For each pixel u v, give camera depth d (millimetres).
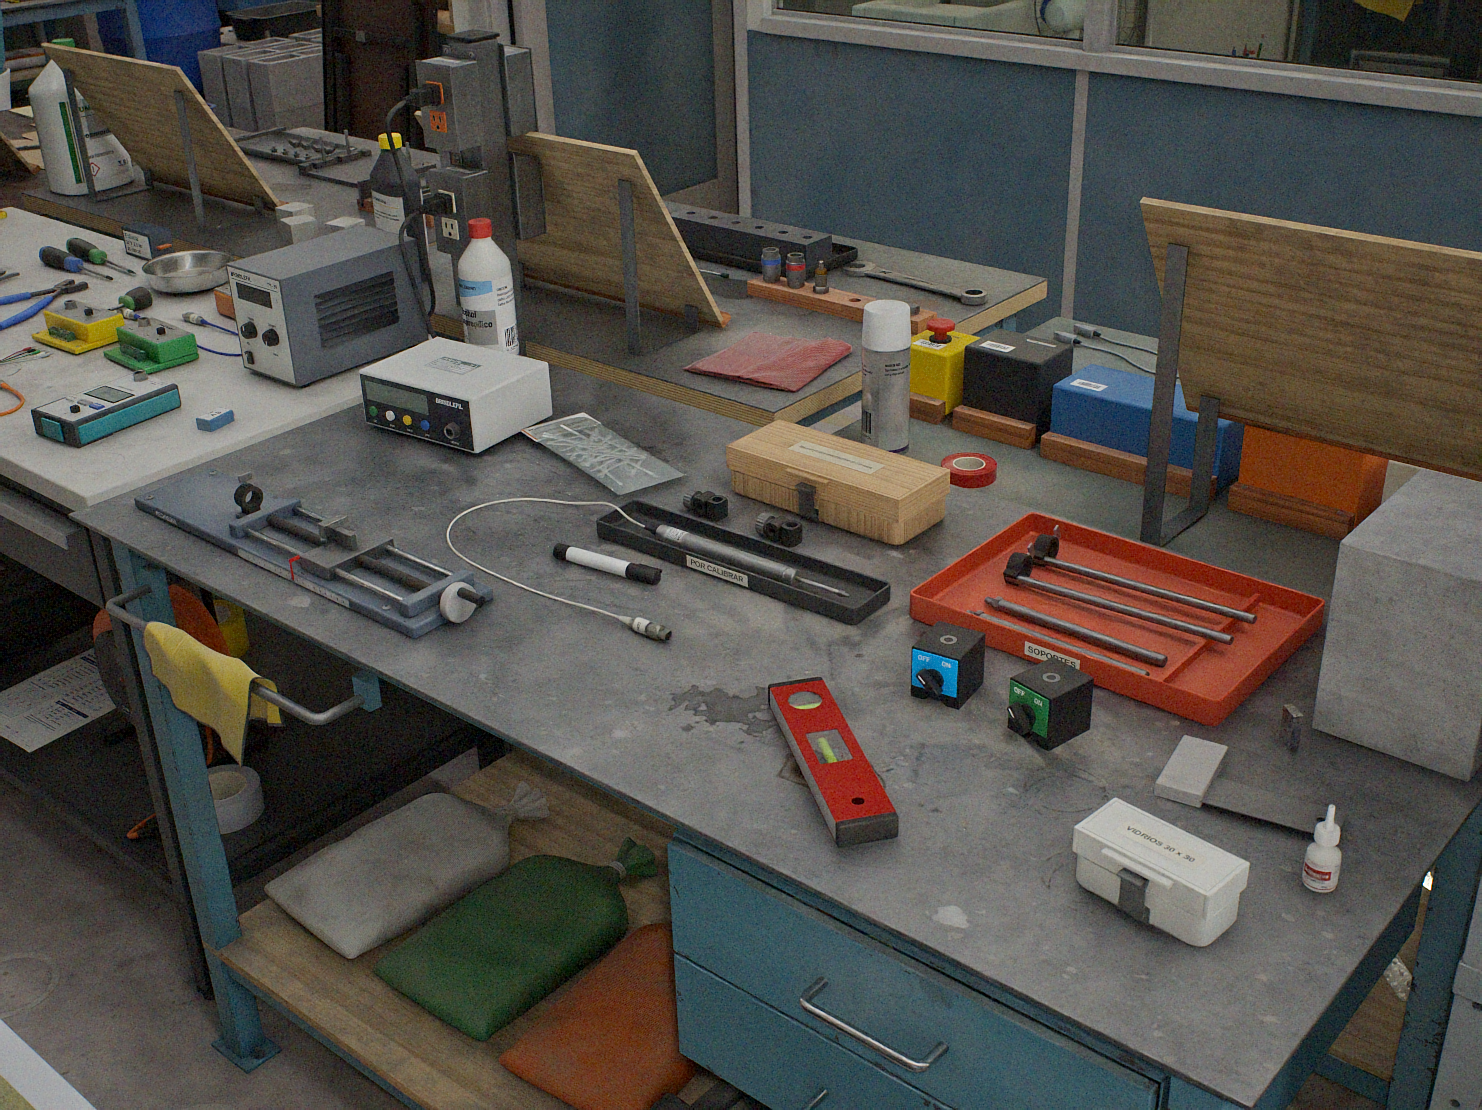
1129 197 3780
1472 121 3236
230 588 1784
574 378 2317
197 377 2393
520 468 2046
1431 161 3314
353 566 1780
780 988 1413
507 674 1607
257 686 1725
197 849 2170
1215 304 1819
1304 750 1453
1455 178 3296
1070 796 1402
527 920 2161
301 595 1765
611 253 2481
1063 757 1454
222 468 2073
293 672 2908
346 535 1782
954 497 1935
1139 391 2117
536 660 1629
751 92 4390
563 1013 2018
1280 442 1965
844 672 1592
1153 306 3844
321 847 2782
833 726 1467
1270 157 3528
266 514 1880
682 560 1792
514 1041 2076
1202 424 1969
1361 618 1409
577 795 2544
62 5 6179
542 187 2392
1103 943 1236
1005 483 2107
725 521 1896
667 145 5634
